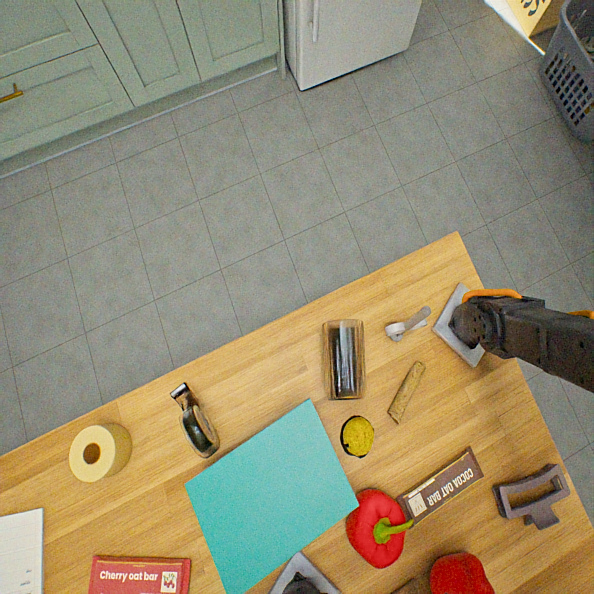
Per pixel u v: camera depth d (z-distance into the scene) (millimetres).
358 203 1654
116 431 524
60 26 1166
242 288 1547
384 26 1600
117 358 1463
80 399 1424
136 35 1295
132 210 1596
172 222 1593
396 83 1799
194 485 465
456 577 475
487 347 498
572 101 1718
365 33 1586
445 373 598
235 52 1528
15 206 1575
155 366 1464
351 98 1768
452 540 547
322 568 531
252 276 1560
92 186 1610
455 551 544
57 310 1491
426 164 1713
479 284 633
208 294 1535
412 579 534
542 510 535
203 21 1361
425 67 1828
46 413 1408
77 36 1205
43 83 1289
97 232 1568
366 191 1668
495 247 1642
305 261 1585
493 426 585
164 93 1536
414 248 1622
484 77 1834
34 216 1569
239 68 1683
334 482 473
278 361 590
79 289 1513
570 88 1702
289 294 1551
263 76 1770
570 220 1690
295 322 604
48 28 1156
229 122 1709
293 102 1748
